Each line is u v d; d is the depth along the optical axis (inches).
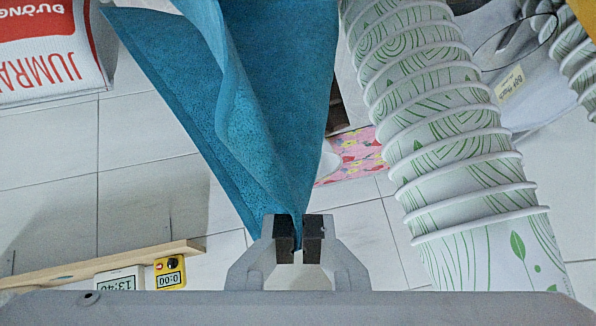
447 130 7.28
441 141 7.16
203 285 33.09
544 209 6.64
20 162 37.70
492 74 19.66
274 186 5.33
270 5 9.04
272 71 7.71
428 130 7.45
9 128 39.26
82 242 34.51
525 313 4.01
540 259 6.26
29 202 36.01
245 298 4.15
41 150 38.26
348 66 15.72
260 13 9.02
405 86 7.96
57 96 32.12
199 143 7.22
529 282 6.14
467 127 7.22
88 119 39.78
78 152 38.21
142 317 3.90
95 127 39.40
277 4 9.13
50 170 37.38
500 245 6.35
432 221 7.19
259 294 4.21
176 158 38.06
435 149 7.27
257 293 4.22
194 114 7.50
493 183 6.78
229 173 7.04
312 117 7.21
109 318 3.89
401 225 35.47
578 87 10.10
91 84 32.51
